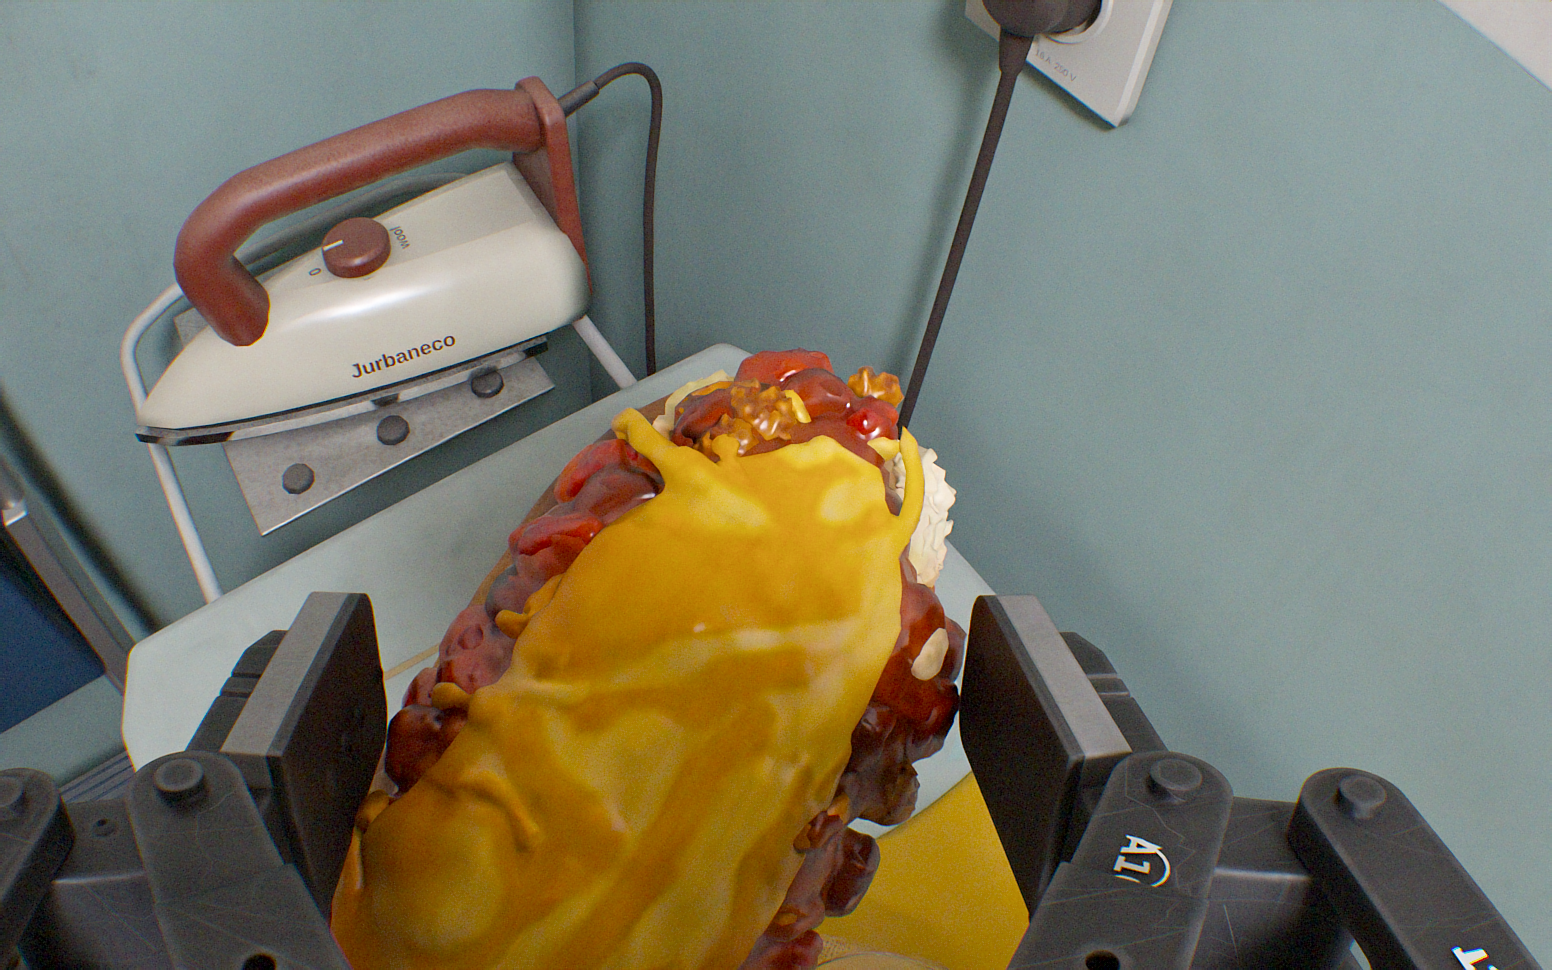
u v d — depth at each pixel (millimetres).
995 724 124
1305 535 378
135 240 581
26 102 462
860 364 595
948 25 412
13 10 417
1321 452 355
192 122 553
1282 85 300
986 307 481
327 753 106
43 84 462
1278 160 316
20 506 550
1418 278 289
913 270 514
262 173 431
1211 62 318
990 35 387
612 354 571
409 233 515
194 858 75
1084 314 430
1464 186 261
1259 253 341
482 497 494
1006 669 120
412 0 597
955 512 583
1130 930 69
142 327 547
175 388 481
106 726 873
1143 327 405
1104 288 413
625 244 789
